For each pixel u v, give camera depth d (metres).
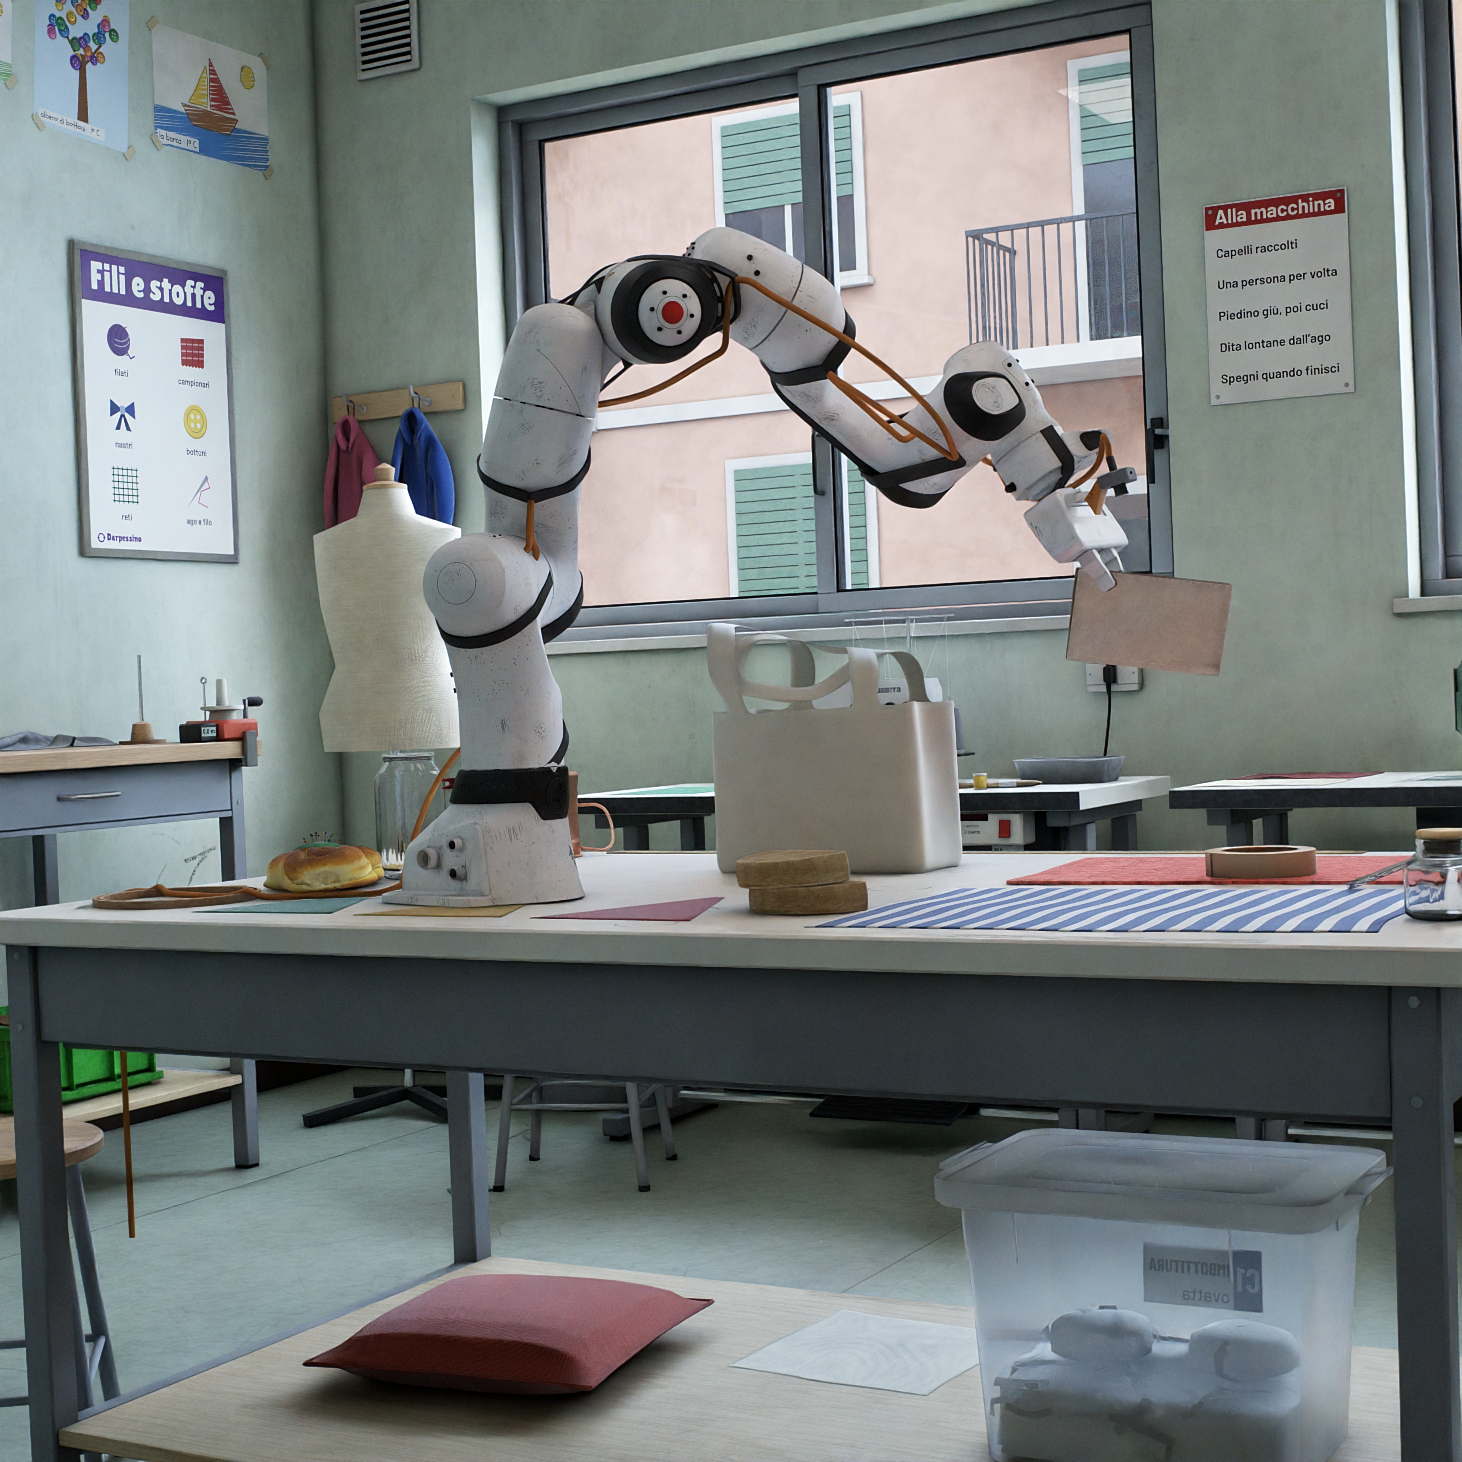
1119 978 1.877
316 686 5.972
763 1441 2.369
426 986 2.224
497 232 5.874
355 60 5.956
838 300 2.461
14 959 2.486
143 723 4.827
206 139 5.646
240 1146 4.778
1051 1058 1.908
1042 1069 1.913
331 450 5.892
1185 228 4.884
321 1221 4.259
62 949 2.463
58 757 4.291
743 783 2.666
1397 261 4.675
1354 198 4.705
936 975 1.958
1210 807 4.192
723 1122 5.095
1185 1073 1.852
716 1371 2.622
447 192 5.825
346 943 2.222
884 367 2.400
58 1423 2.491
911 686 2.707
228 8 5.730
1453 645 4.639
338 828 6.037
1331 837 4.775
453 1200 3.198
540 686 2.388
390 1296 3.015
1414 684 4.680
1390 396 4.684
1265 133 4.792
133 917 2.397
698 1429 2.416
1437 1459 1.754
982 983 1.937
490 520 2.448
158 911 2.458
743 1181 4.473
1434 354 4.778
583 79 5.652
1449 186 4.769
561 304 2.387
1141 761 4.973
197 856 5.560
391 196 5.913
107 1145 5.085
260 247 5.819
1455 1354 1.766
